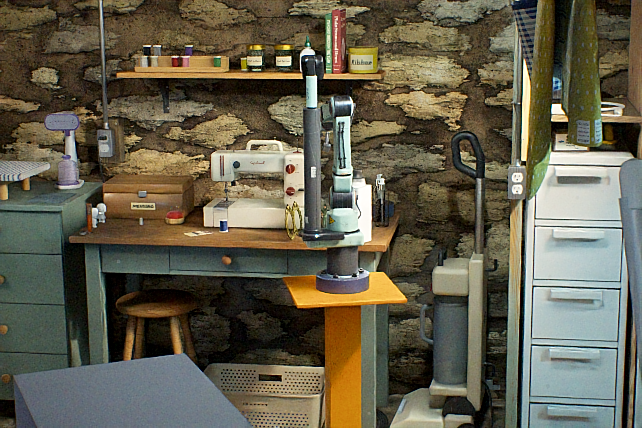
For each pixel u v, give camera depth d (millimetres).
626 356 4099
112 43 4660
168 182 4457
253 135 4652
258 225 4261
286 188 4247
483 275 4203
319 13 4500
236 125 4638
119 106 4688
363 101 4550
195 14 4566
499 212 4546
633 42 4125
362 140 4569
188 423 2657
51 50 4701
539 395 4032
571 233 3879
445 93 4494
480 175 4200
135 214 4455
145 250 4198
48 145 4782
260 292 4751
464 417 4245
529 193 1564
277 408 4281
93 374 2980
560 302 3957
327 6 4487
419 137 4556
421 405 4402
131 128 4726
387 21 4481
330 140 4584
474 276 4189
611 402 4002
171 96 4652
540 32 1534
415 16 4465
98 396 2828
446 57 4466
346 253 3749
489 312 4622
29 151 4779
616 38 4358
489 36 4435
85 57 4686
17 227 4303
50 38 4683
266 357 4805
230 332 4824
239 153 4277
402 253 4631
